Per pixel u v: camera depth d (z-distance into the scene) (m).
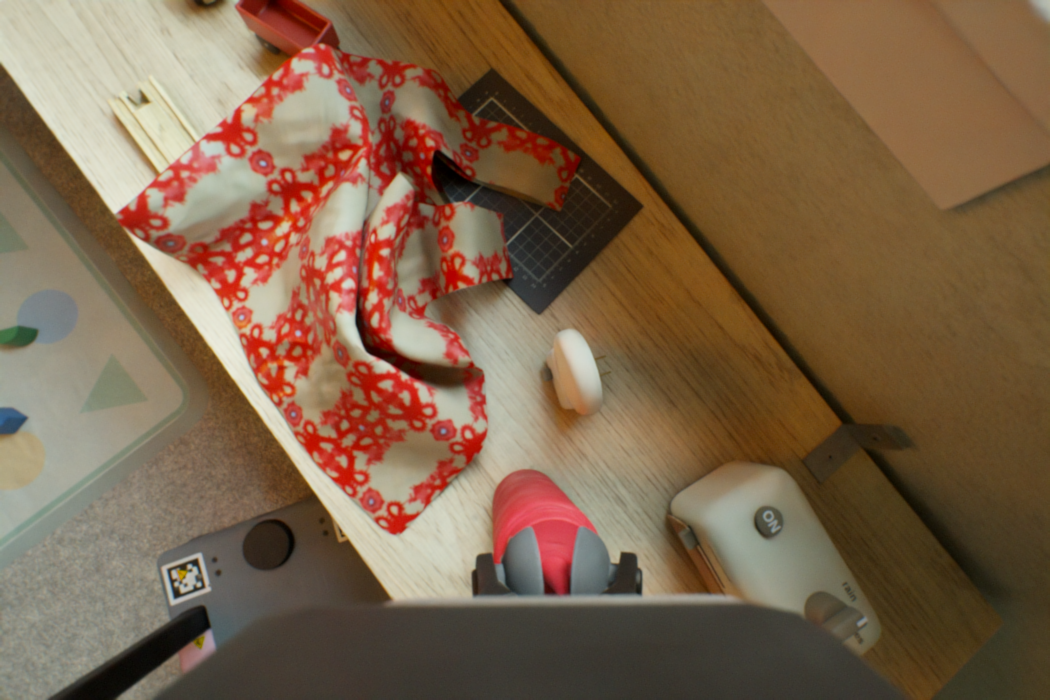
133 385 0.964
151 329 0.981
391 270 0.346
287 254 0.390
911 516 0.422
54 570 0.918
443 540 0.390
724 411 0.421
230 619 0.785
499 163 0.424
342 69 0.373
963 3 0.173
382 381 0.340
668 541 0.403
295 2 0.395
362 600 0.803
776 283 0.412
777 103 0.302
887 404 0.392
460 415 0.370
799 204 0.338
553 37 0.453
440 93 0.410
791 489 0.332
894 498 0.423
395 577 0.383
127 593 0.922
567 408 0.388
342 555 0.810
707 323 0.431
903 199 0.274
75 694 0.547
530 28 0.475
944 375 0.327
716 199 0.408
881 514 0.420
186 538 0.942
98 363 0.964
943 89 0.214
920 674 0.404
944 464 0.381
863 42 0.228
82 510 0.935
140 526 0.939
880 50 0.224
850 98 0.249
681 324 0.429
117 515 0.938
